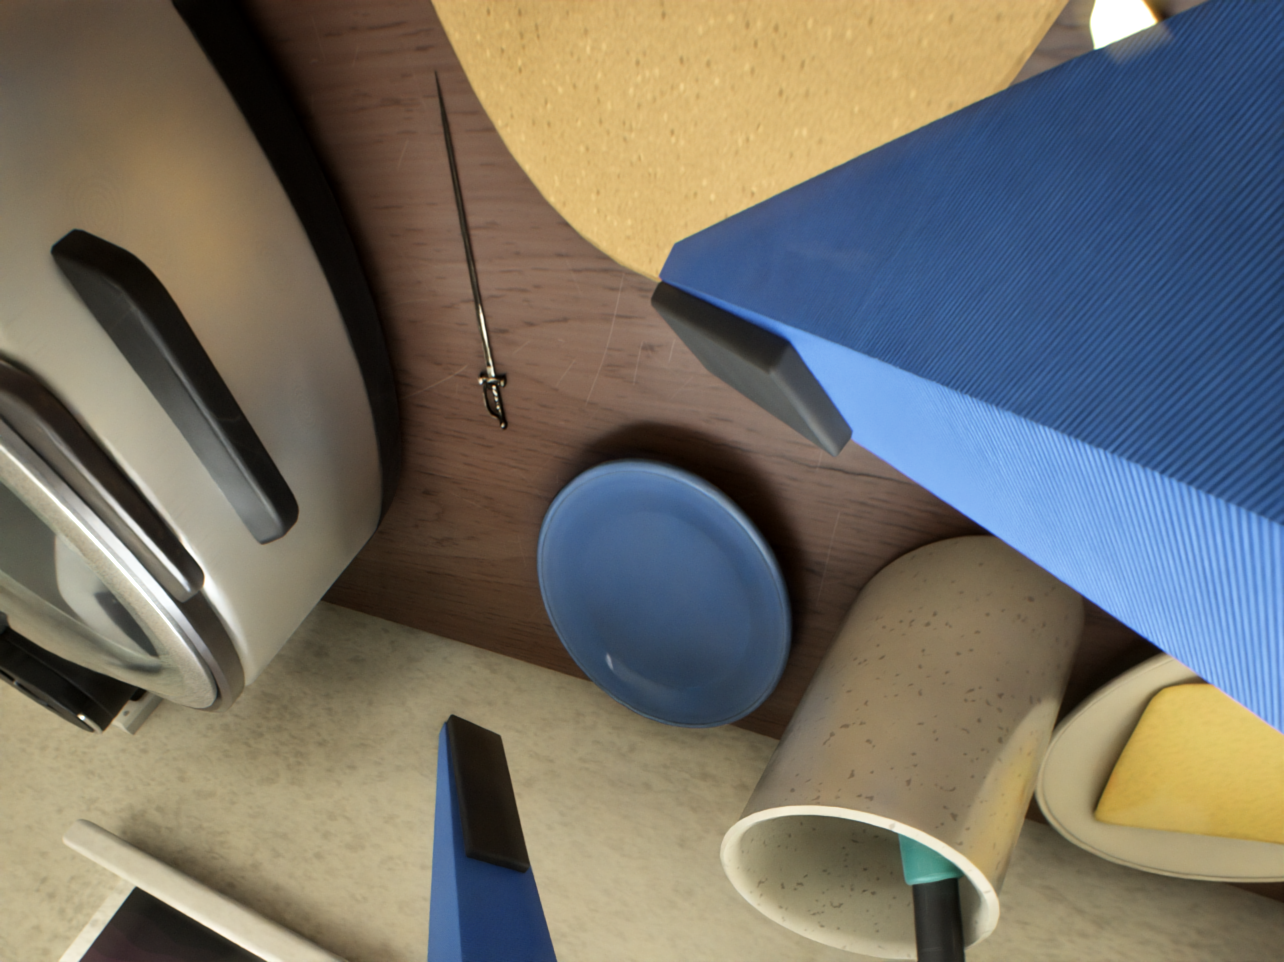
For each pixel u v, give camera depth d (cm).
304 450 21.8
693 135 14.3
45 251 14.3
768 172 14.3
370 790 40.5
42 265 14.3
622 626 31.4
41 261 14.3
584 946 34.2
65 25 13.5
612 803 37.2
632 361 20.4
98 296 14.6
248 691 45.7
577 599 30.8
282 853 39.8
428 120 17.0
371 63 16.4
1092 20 10.8
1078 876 31.3
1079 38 11.2
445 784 8.2
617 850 36.0
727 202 15.1
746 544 23.1
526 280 19.6
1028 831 32.6
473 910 6.8
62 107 13.8
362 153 18.4
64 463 15.4
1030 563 19.1
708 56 13.0
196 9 15.0
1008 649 18.1
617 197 16.0
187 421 17.3
